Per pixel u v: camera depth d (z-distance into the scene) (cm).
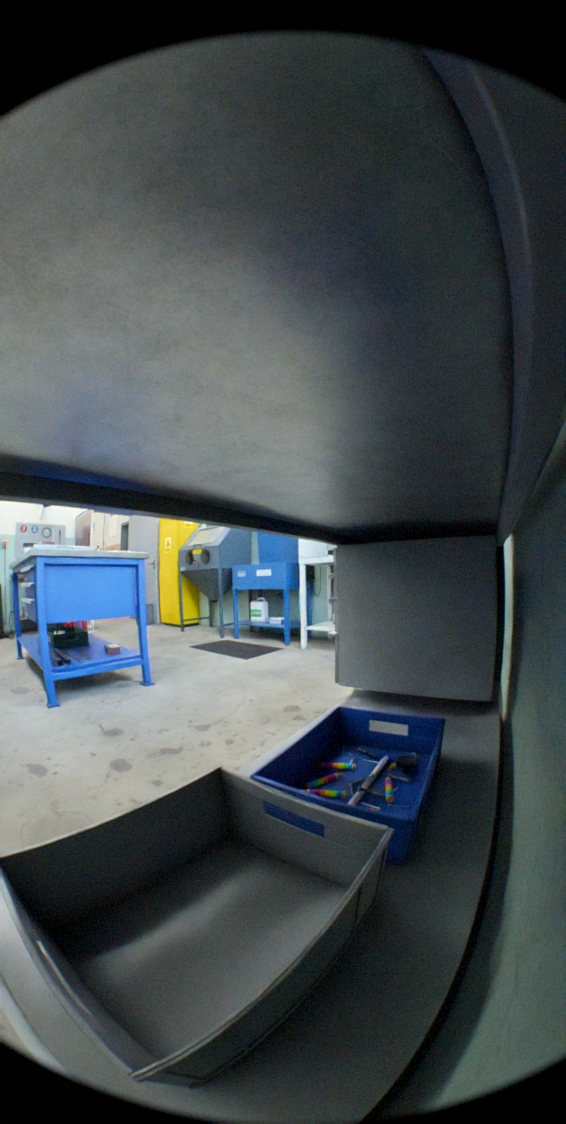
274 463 43.5
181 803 39.2
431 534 118.6
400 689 104.7
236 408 27.5
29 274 7.0
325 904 29.8
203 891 31.4
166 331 15.6
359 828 32.3
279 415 29.5
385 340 17.7
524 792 41.8
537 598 58.9
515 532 101.2
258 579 352.1
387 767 68.8
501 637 122.8
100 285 10.1
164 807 36.5
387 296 13.4
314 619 377.5
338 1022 9.2
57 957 9.1
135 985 11.2
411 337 17.0
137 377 20.2
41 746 94.3
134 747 110.7
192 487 52.5
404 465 43.9
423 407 26.8
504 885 29.0
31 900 15.1
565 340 9.6
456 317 14.1
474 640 90.8
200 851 40.2
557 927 8.0
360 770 68.7
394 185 5.6
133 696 170.2
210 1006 10.8
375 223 8.1
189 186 5.5
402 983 14.0
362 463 43.8
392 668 106.5
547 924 9.7
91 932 17.5
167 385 22.2
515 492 40.4
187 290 12.4
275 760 58.0
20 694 142.7
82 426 25.9
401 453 39.3
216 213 7.4
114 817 29.8
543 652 49.2
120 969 13.0
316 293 13.5
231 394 24.9
